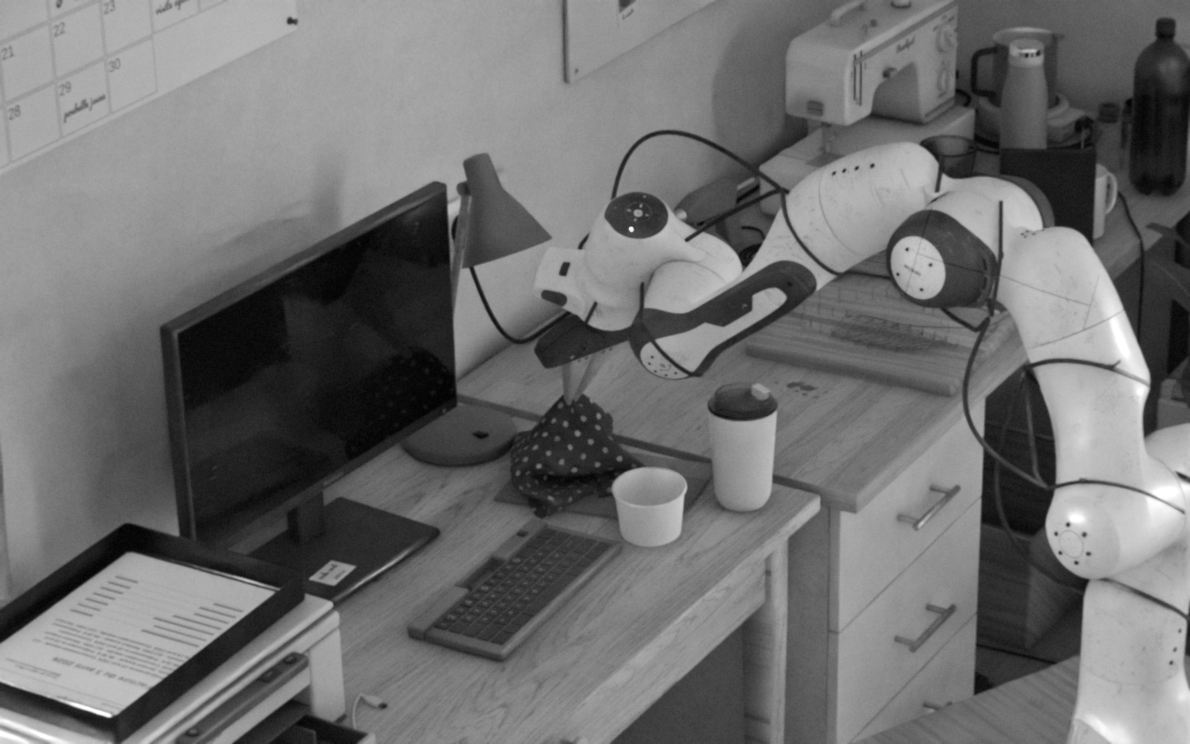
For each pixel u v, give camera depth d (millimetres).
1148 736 3158
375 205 3786
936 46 4569
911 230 3089
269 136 3561
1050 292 3063
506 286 4103
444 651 3383
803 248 3235
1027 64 4513
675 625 3432
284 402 3429
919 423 3871
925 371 3968
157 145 3381
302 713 3169
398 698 3294
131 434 3453
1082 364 3059
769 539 3603
